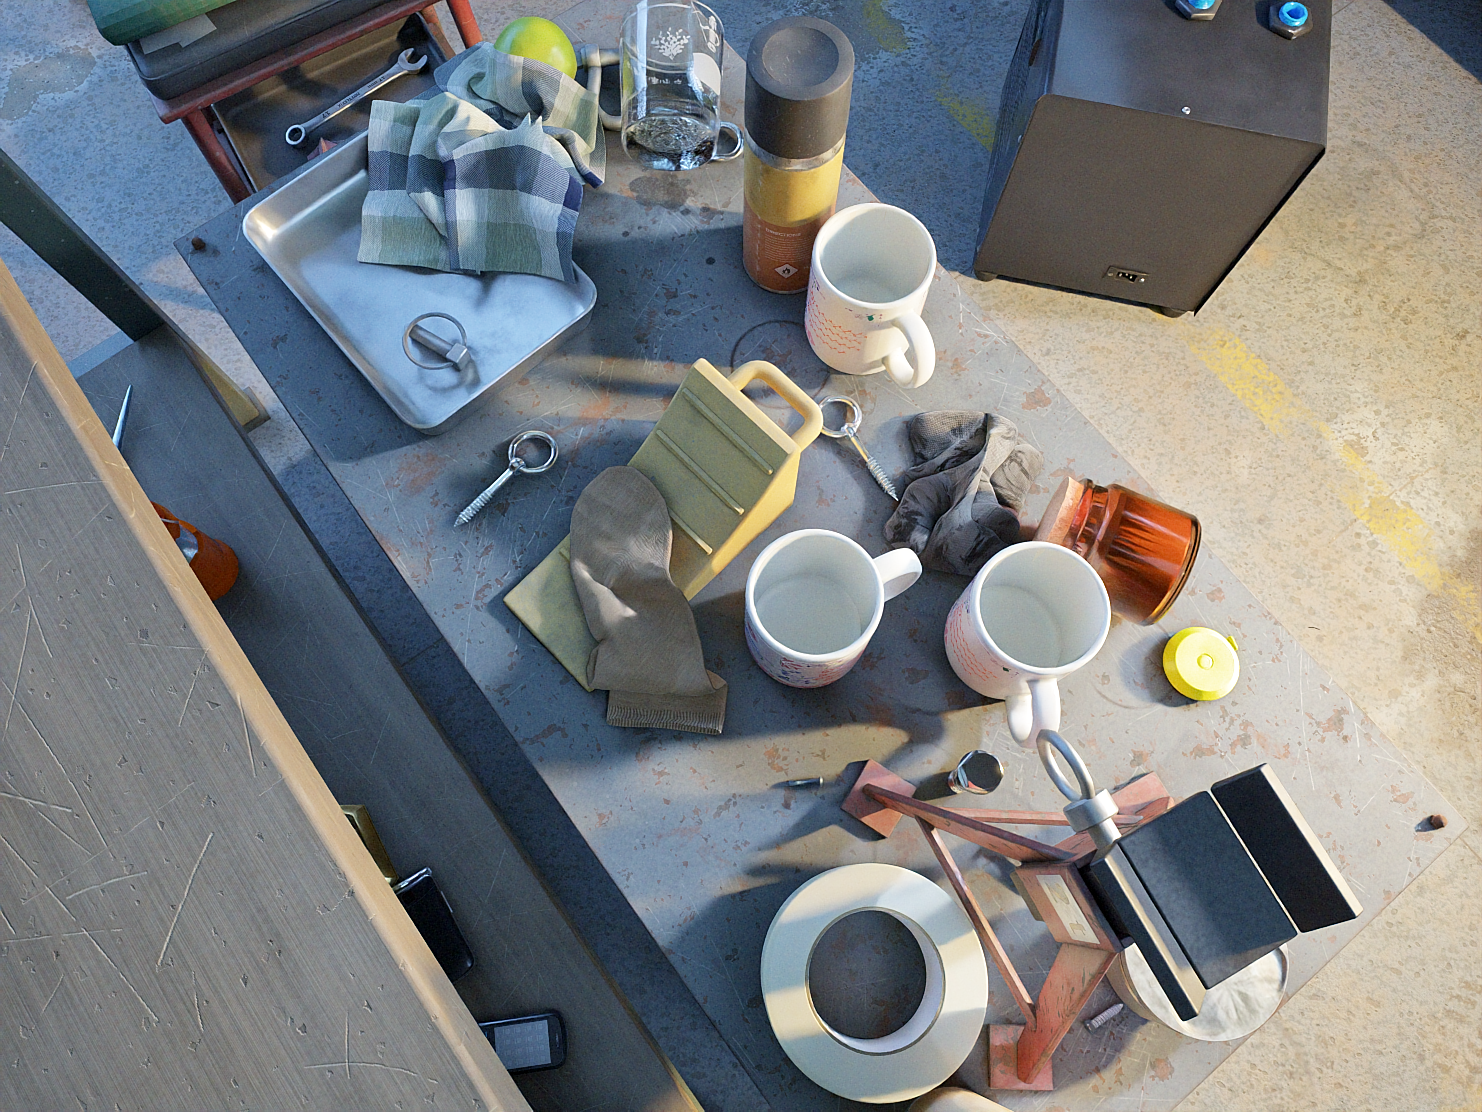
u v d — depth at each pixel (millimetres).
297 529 1010
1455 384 1316
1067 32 1052
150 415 1049
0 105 1466
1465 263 1371
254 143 1277
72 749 388
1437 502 1266
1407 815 649
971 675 647
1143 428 1299
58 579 409
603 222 787
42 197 891
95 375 1063
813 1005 618
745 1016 616
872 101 1456
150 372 1064
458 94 798
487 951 890
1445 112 1447
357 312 760
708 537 662
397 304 762
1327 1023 1087
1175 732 666
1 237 1398
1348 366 1324
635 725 665
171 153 1437
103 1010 360
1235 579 697
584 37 841
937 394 741
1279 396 1311
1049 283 1334
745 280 770
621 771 661
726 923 632
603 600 662
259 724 393
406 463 727
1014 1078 600
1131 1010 616
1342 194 1405
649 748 665
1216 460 1285
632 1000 1099
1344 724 667
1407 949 1109
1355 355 1329
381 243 772
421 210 768
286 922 369
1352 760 660
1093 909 445
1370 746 662
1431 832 646
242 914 370
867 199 792
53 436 428
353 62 1314
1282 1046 1081
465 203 753
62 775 386
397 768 939
